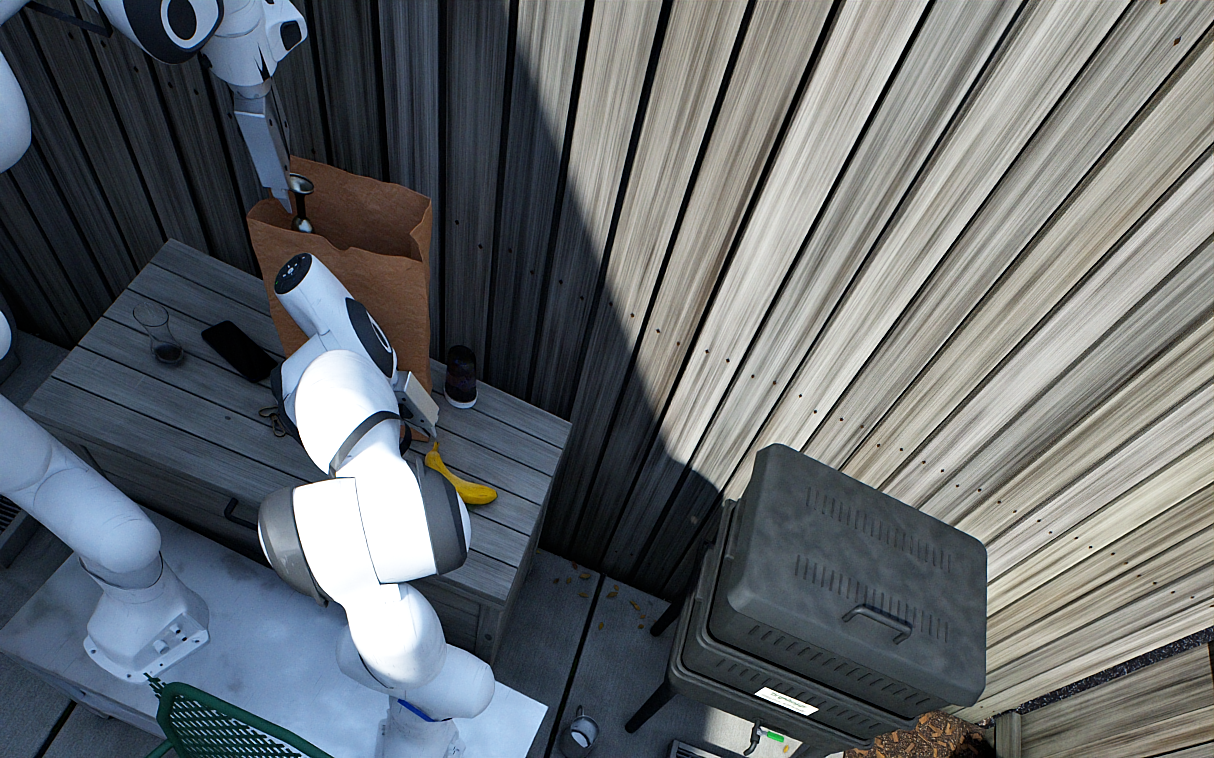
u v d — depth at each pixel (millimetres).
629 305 1204
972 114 850
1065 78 800
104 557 848
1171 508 1296
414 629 665
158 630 1095
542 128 987
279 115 784
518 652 1781
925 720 2156
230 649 1196
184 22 613
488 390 1335
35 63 1093
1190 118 800
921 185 933
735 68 870
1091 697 1857
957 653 1194
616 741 1784
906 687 1226
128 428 1079
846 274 1062
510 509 1257
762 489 1179
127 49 1038
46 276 1506
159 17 596
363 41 948
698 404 1358
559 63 912
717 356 1249
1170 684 1644
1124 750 1706
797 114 895
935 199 942
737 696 1429
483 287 1247
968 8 768
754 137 931
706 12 829
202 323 1184
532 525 1261
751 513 1170
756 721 1525
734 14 824
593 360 1328
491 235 1154
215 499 1170
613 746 1776
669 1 839
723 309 1164
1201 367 1048
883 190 948
